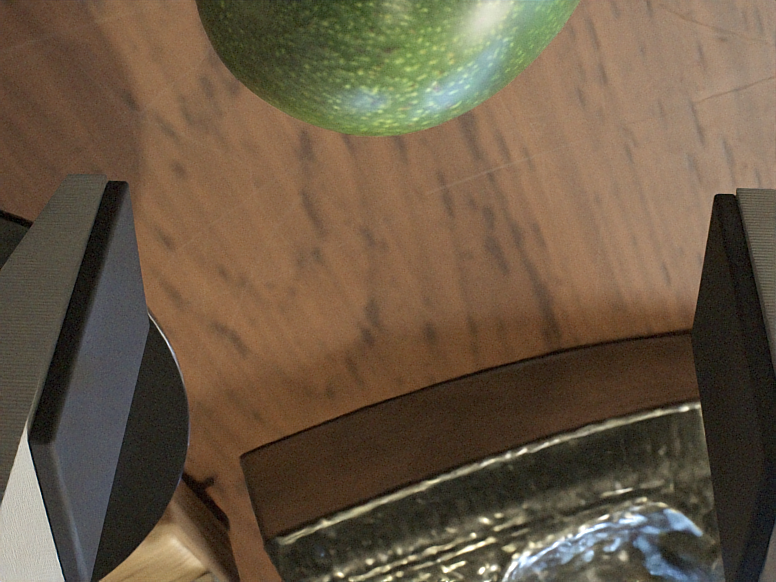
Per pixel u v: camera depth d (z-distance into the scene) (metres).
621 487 0.302
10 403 0.106
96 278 0.119
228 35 0.199
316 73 0.194
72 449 0.111
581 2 0.264
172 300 0.282
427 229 0.288
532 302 0.308
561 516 0.300
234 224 0.275
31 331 0.113
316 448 0.309
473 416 0.306
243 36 0.197
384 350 0.305
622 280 0.311
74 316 0.115
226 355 0.295
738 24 0.276
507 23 0.193
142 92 0.252
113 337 0.125
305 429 0.314
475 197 0.286
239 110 0.260
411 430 0.306
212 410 0.303
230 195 0.271
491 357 0.315
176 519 0.290
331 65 0.192
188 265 0.278
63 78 0.246
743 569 0.111
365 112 0.199
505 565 0.298
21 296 0.116
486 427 0.304
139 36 0.245
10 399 0.107
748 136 0.294
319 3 0.187
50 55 0.242
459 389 0.313
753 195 0.126
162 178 0.264
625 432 0.303
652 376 0.313
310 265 0.286
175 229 0.272
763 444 0.105
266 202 0.274
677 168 0.295
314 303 0.292
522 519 0.298
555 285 0.306
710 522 0.306
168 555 0.289
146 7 0.242
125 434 0.211
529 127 0.279
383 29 0.188
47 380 0.110
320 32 0.189
